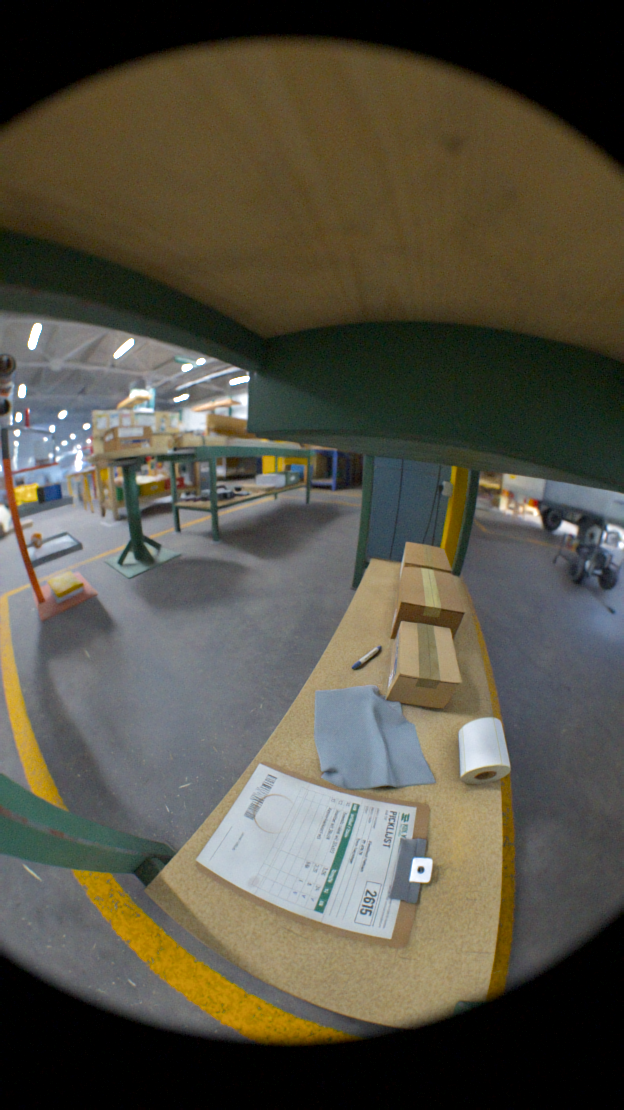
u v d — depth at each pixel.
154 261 0.084
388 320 0.175
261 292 0.146
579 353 0.081
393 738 0.350
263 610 1.135
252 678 0.742
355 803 0.234
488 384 0.152
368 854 0.147
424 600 0.601
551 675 0.503
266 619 1.069
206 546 1.918
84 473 3.178
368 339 0.194
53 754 0.301
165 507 3.443
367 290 0.132
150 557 1.539
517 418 0.147
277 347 0.243
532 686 0.499
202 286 0.127
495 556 1.714
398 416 0.211
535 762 0.262
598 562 0.943
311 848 0.167
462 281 0.086
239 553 1.795
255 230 0.072
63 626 0.815
